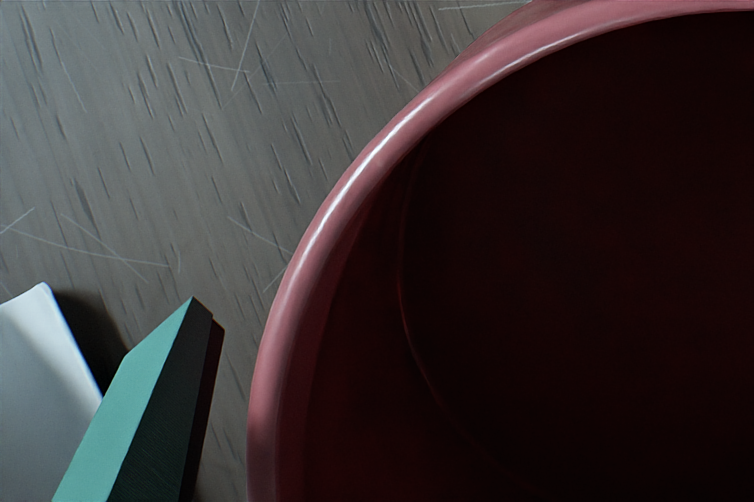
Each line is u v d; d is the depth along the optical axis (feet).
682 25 0.726
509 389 0.737
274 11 1.334
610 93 0.729
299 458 0.470
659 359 0.732
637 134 0.729
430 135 0.739
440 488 0.655
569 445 0.736
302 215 1.314
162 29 1.335
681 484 0.733
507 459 0.741
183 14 1.336
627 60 0.728
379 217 0.620
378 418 0.620
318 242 0.430
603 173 0.730
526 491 0.738
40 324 1.292
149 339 0.478
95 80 1.332
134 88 1.330
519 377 0.737
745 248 0.727
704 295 0.729
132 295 1.310
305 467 0.478
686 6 0.421
